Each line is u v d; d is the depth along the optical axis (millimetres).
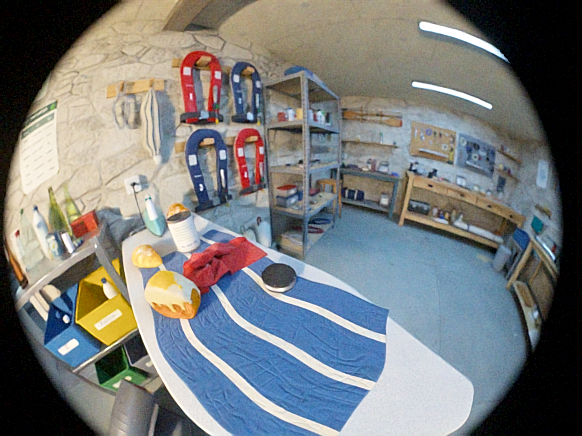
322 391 133
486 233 1245
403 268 1438
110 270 372
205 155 975
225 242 462
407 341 170
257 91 1029
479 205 1231
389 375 131
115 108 386
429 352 137
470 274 1079
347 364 163
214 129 956
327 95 1401
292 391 137
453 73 476
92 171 411
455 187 1429
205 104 822
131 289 271
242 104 980
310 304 266
